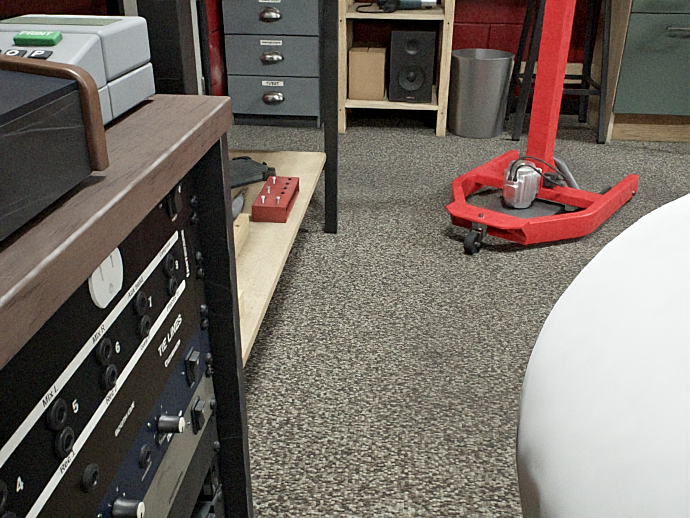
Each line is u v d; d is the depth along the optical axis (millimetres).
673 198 2242
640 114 2809
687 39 2613
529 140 2036
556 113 1999
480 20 3107
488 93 2772
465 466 1111
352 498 1047
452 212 1862
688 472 215
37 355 281
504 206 2062
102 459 350
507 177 2013
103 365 346
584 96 3075
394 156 2626
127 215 317
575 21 3072
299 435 1175
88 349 329
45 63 304
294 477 1085
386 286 1669
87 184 320
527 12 2903
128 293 375
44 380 287
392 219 2055
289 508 1027
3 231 251
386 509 1027
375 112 3254
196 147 417
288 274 1722
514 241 1863
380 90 2888
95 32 390
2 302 221
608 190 2211
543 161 1978
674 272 292
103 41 393
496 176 2163
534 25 2681
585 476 247
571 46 3120
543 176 1982
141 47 447
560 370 295
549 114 1971
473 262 1795
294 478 1083
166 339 439
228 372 575
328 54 1733
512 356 1400
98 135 316
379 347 1425
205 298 543
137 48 441
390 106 2849
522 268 1766
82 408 325
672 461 221
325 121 1810
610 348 278
